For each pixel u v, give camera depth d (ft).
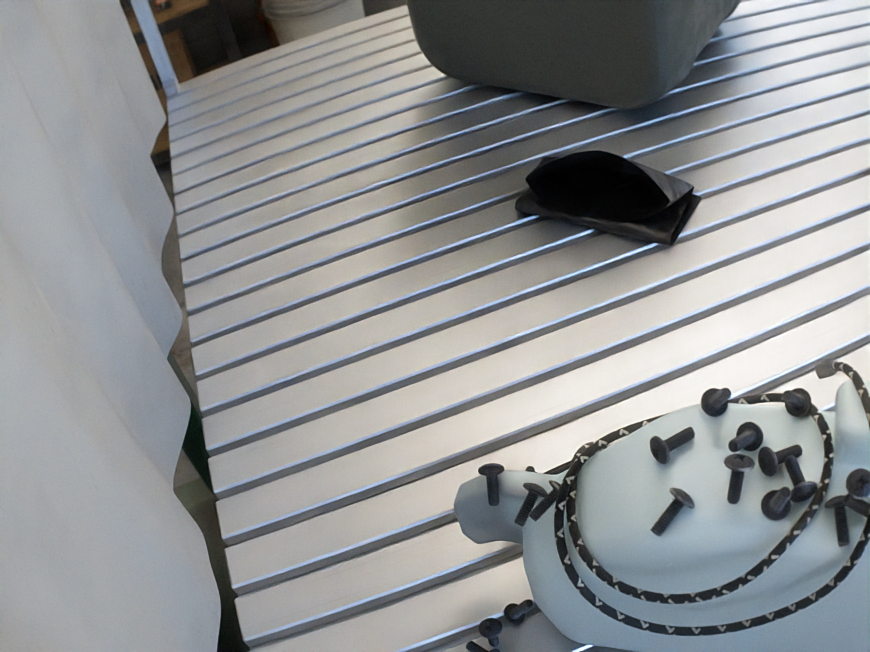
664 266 2.242
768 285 2.133
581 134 2.742
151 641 1.368
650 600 1.212
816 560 1.110
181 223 2.829
